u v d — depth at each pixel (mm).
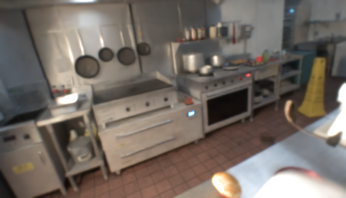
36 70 1929
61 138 1977
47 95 1942
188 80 2310
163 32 2470
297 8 4650
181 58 2608
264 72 2484
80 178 1921
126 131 1759
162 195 1588
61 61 2018
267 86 3476
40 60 1923
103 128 1714
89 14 2022
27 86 1836
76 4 1896
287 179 142
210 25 2775
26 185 1473
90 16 2032
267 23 3321
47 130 1630
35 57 1895
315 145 725
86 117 1608
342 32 4370
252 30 3195
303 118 2572
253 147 2089
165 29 2472
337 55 4105
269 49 3527
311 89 2562
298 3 5198
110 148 1729
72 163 1803
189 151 2179
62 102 1743
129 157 1849
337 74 4198
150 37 2408
